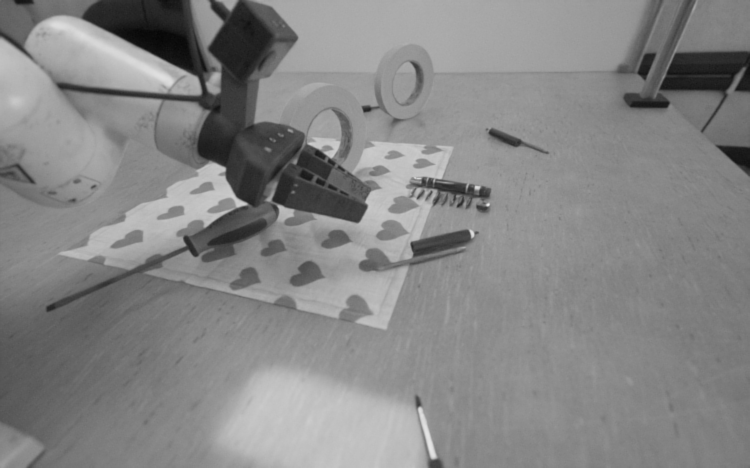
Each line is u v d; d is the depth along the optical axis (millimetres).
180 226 420
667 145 516
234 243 376
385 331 277
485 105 731
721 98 901
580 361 246
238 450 214
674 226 362
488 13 882
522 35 886
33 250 402
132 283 344
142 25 1291
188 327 294
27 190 260
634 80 796
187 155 290
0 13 1517
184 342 282
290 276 335
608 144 533
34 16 1465
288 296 314
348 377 247
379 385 240
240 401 238
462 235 355
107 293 335
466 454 204
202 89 267
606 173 461
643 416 215
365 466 202
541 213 396
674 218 373
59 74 262
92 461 215
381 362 255
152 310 313
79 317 312
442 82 912
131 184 527
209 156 303
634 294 292
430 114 708
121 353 278
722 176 435
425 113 716
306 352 266
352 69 1075
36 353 284
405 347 264
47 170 246
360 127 471
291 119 390
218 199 470
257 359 264
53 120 226
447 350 259
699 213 377
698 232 352
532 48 896
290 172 284
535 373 241
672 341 255
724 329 261
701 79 880
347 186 352
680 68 876
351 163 486
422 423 212
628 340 258
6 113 202
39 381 263
